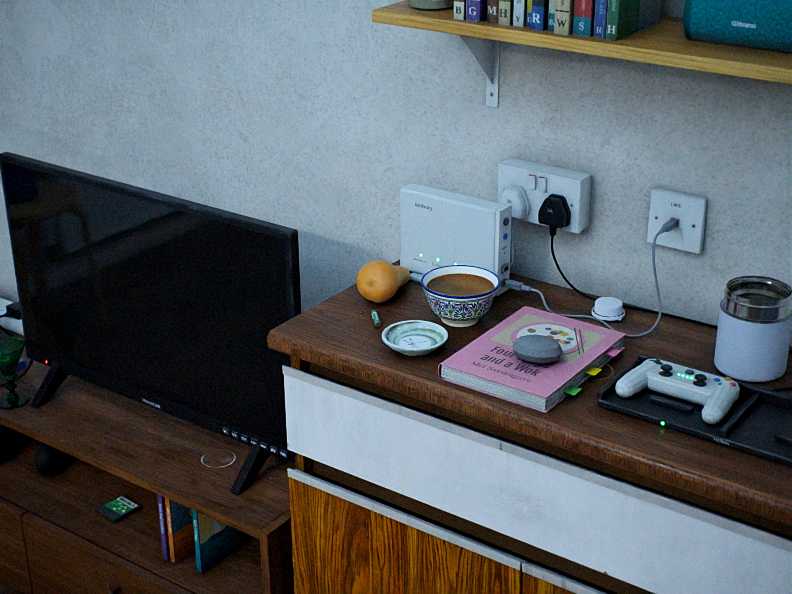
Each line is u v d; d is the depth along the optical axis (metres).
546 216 1.977
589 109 1.939
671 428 1.639
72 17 2.562
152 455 2.381
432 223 2.031
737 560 1.577
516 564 1.799
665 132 1.877
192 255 2.214
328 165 2.292
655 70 1.853
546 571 1.791
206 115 2.432
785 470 1.550
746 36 1.617
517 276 2.094
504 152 2.057
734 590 1.595
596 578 1.778
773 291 1.777
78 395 2.595
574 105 1.952
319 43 2.207
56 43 2.618
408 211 2.051
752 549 1.558
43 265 2.484
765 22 1.595
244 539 2.459
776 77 1.544
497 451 1.750
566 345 1.809
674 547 1.627
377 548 1.964
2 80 2.766
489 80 2.014
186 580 2.363
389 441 1.868
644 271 1.979
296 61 2.252
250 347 2.207
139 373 2.420
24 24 2.658
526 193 2.013
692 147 1.860
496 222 1.956
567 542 1.731
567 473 1.687
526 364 1.757
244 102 2.361
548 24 1.732
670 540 1.627
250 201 2.441
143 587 2.390
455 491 1.823
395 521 1.919
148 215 2.247
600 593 1.728
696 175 1.871
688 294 1.947
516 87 2.002
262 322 2.167
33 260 2.498
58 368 2.569
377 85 2.164
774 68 1.542
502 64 2.003
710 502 1.622
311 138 2.294
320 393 1.920
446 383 1.761
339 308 1.988
